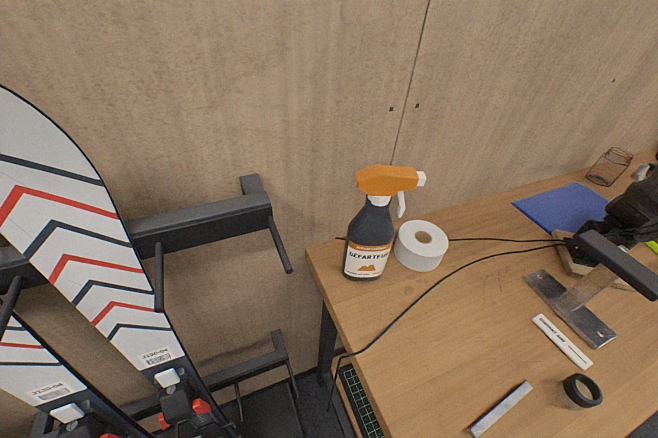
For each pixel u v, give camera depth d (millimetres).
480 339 494
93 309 363
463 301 547
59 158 252
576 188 830
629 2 514
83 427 439
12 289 299
